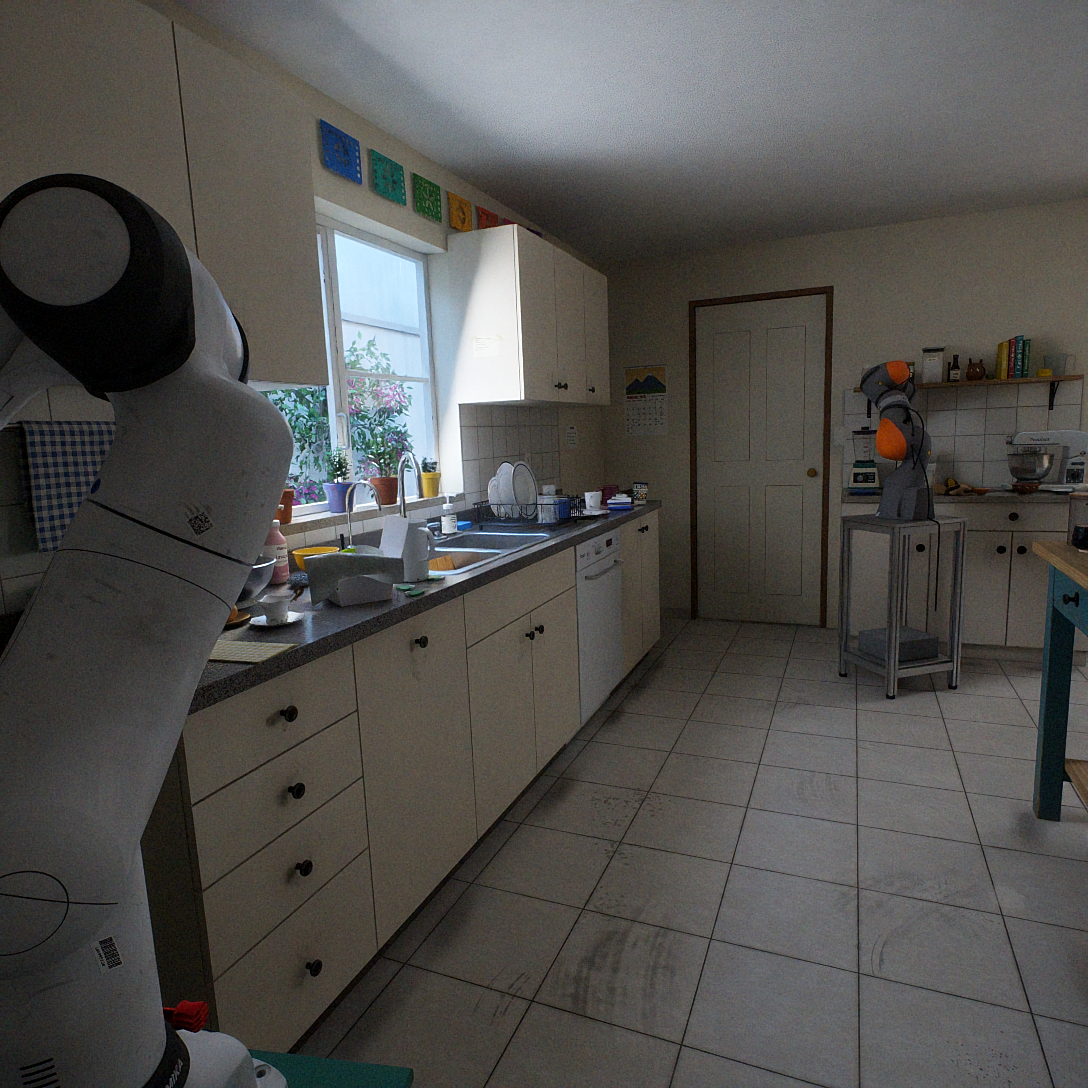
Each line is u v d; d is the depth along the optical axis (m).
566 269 3.439
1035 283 3.947
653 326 4.781
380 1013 1.664
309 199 1.821
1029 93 2.546
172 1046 0.512
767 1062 1.496
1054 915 1.901
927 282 4.142
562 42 2.094
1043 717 2.308
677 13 1.971
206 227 1.536
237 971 1.317
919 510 3.372
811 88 2.443
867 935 1.854
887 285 4.221
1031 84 2.477
